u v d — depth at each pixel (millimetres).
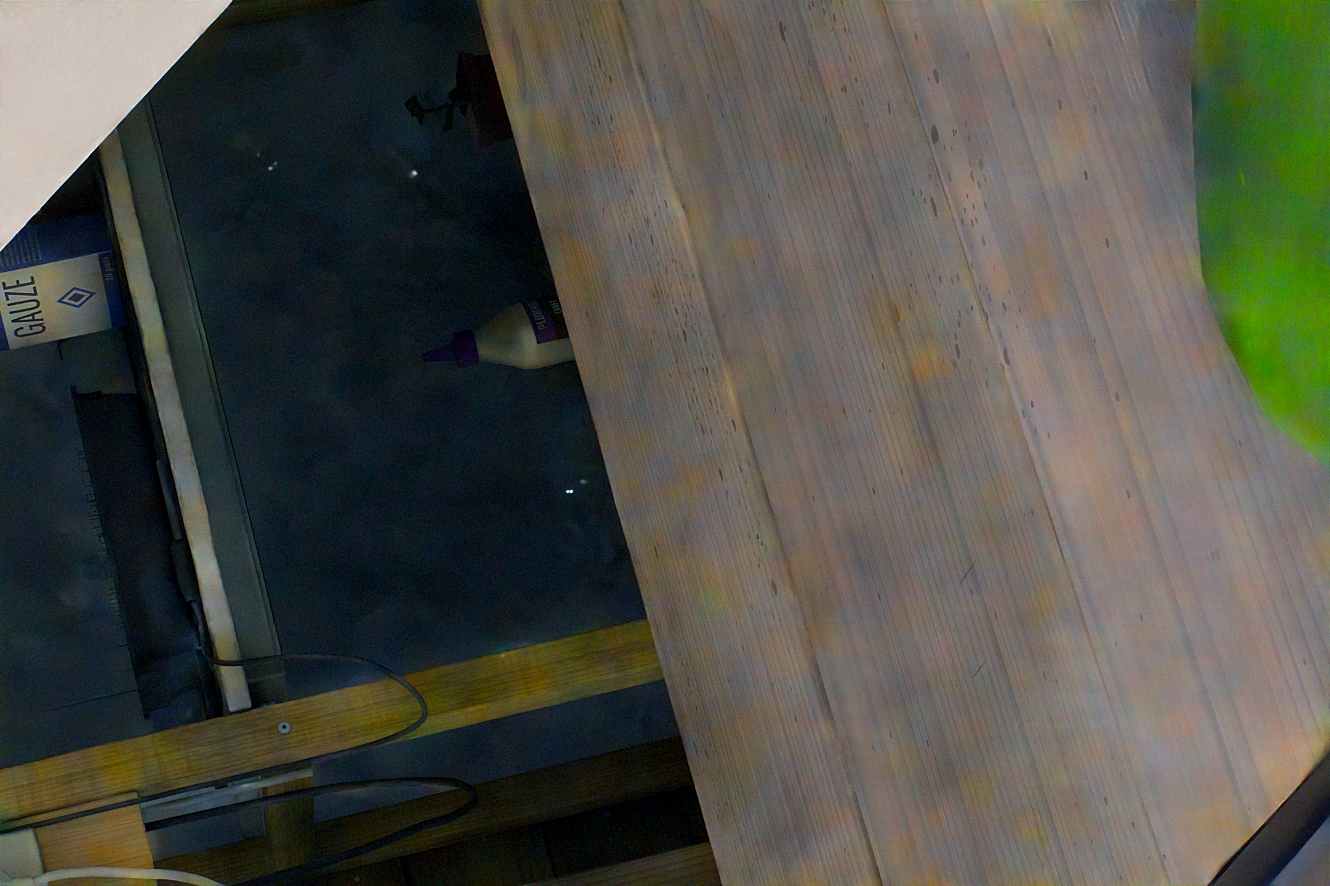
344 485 2548
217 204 2622
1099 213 328
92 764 1987
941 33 369
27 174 97
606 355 650
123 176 2133
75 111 96
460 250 2631
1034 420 367
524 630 2522
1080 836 388
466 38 2701
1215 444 310
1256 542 304
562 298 690
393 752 2475
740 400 530
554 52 631
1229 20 175
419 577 2527
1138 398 329
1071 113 330
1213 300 198
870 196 419
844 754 515
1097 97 321
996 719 414
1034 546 380
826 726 518
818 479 486
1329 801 76
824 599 500
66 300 2211
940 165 382
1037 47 336
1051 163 340
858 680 489
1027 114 345
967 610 417
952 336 395
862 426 451
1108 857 378
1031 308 358
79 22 92
